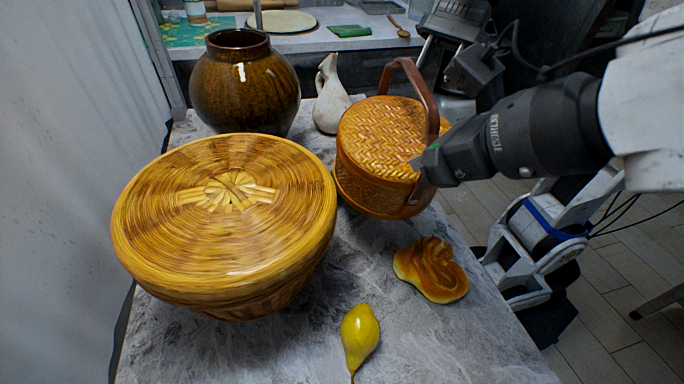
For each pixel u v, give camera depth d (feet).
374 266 2.099
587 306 4.425
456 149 1.047
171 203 1.395
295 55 3.855
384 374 1.622
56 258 1.359
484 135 0.999
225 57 2.068
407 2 5.895
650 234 5.493
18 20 1.340
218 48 2.041
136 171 2.341
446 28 1.599
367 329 1.571
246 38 2.401
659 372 3.826
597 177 2.070
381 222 2.390
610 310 4.397
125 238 1.258
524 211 2.706
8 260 1.126
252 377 1.583
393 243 2.248
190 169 1.580
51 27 1.596
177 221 1.323
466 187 6.178
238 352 1.666
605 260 5.037
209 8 4.320
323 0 4.842
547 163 0.835
